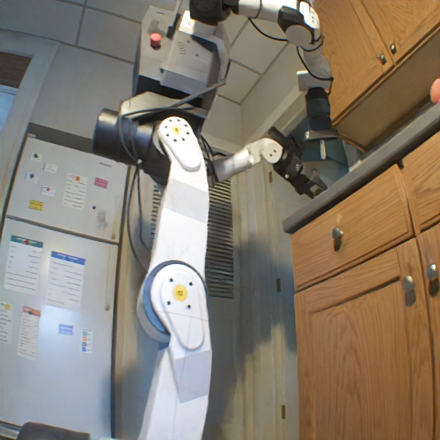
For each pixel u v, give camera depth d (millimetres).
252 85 2732
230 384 1973
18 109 1800
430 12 850
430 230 555
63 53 2156
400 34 991
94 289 1683
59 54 2134
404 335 570
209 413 1825
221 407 1879
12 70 1890
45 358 1393
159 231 691
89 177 1900
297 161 1114
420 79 1085
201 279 668
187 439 538
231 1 801
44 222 1652
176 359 563
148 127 773
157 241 682
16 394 1224
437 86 574
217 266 2259
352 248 755
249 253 2355
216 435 1775
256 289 2162
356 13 1231
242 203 2506
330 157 3417
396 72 1077
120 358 1660
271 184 2533
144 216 2053
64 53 2161
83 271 1684
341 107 1276
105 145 749
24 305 1431
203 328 600
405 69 1056
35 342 1394
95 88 2205
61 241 1673
